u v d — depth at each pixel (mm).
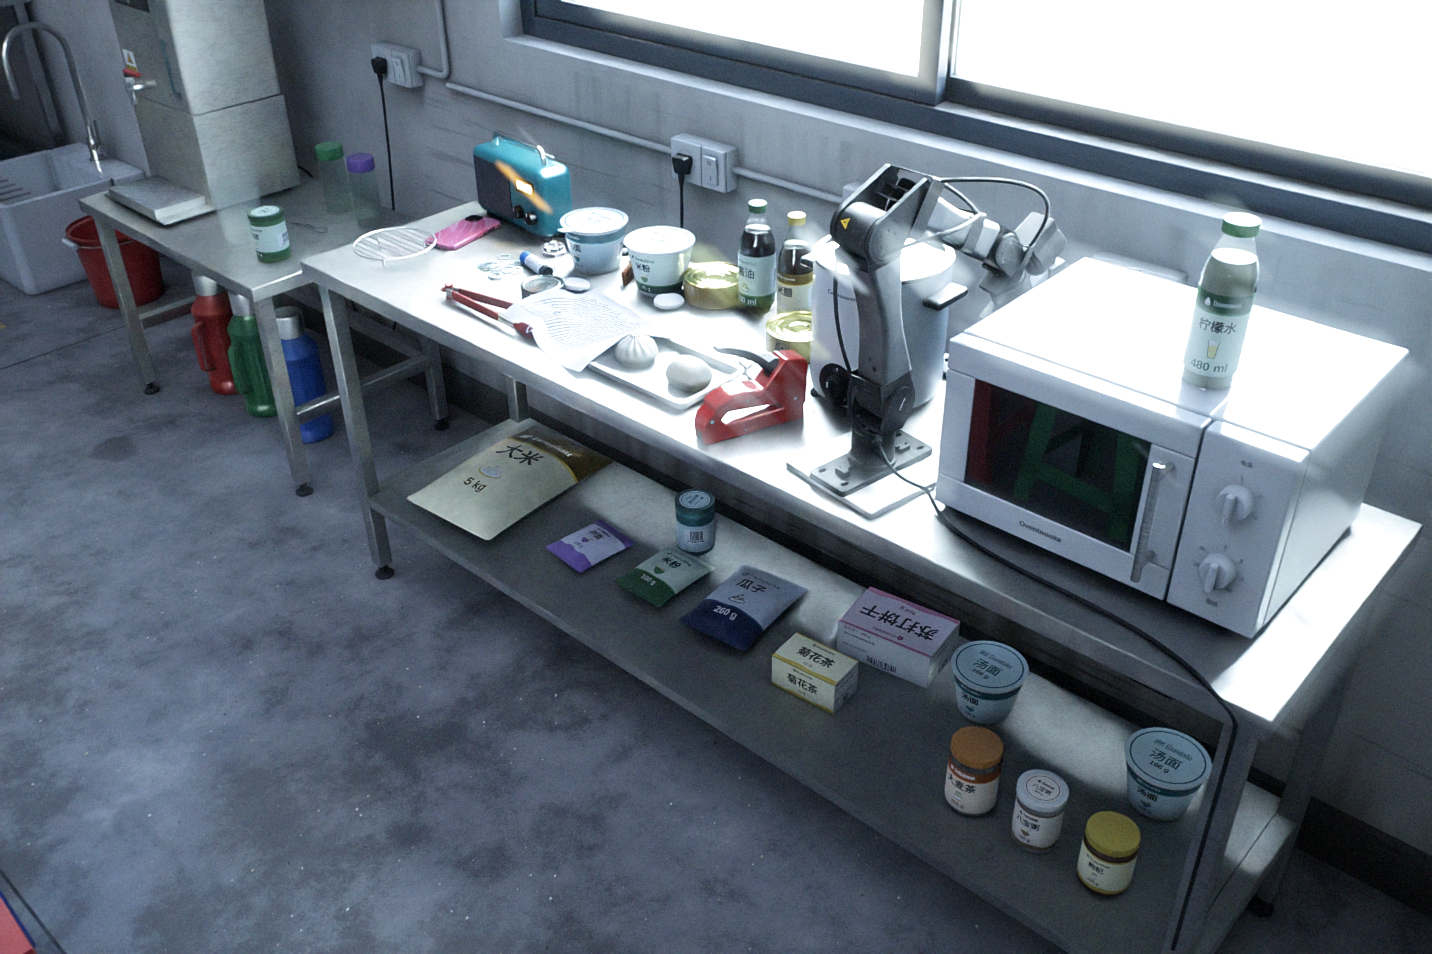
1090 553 1648
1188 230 1960
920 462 1889
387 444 3521
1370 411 1567
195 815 2394
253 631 2847
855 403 1852
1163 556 1573
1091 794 2098
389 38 3181
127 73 3208
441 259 2584
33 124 5061
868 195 1684
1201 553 1534
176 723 2603
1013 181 1657
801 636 2338
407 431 3580
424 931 2168
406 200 3432
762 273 2296
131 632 2850
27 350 4035
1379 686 2055
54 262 4389
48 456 3491
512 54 2883
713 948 2132
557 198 2603
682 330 2297
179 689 2689
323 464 3438
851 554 2793
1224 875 1956
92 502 3296
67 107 4756
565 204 2623
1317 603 1617
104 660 2771
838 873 2261
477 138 3102
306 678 2713
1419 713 2026
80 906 2221
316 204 3415
